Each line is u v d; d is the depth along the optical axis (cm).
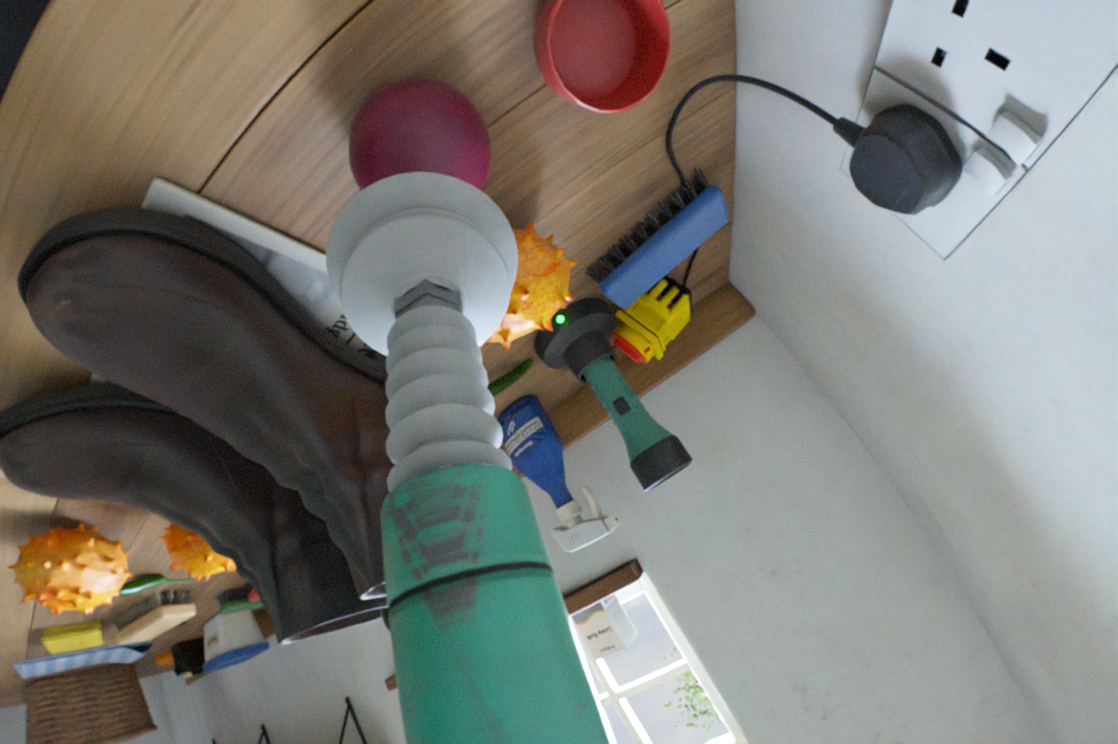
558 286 24.1
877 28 12.5
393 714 60.3
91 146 9.0
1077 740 18.7
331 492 19.4
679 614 48.6
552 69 14.4
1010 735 26.9
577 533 46.0
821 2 13.9
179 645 64.9
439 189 6.7
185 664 63.4
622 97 17.6
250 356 16.1
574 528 46.4
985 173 10.4
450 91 14.0
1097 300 10.1
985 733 28.5
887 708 34.9
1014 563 23.6
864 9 12.3
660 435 35.6
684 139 27.3
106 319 10.4
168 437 18.7
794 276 37.5
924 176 11.9
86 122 8.3
